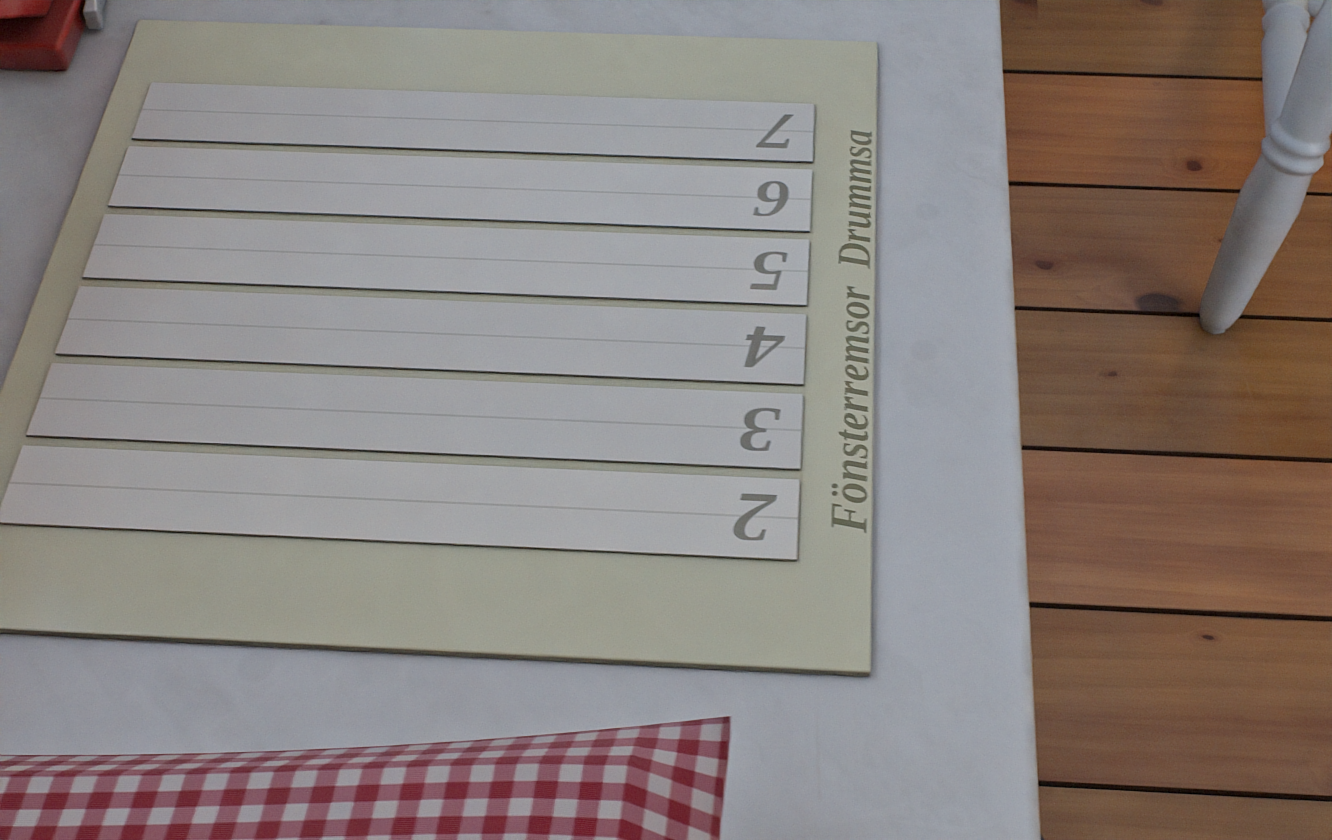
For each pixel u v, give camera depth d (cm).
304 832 52.3
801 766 64.6
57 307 77.7
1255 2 159.2
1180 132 149.9
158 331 76.5
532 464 72.2
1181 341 136.7
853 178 81.2
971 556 69.7
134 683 67.2
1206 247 142.3
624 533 70.0
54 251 79.6
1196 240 142.7
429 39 87.3
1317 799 114.8
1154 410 132.9
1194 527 126.8
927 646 67.4
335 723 66.0
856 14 88.4
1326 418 132.1
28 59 86.4
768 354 75.1
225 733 65.9
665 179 81.2
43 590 69.2
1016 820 63.2
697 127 83.1
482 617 68.1
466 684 66.9
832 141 82.7
